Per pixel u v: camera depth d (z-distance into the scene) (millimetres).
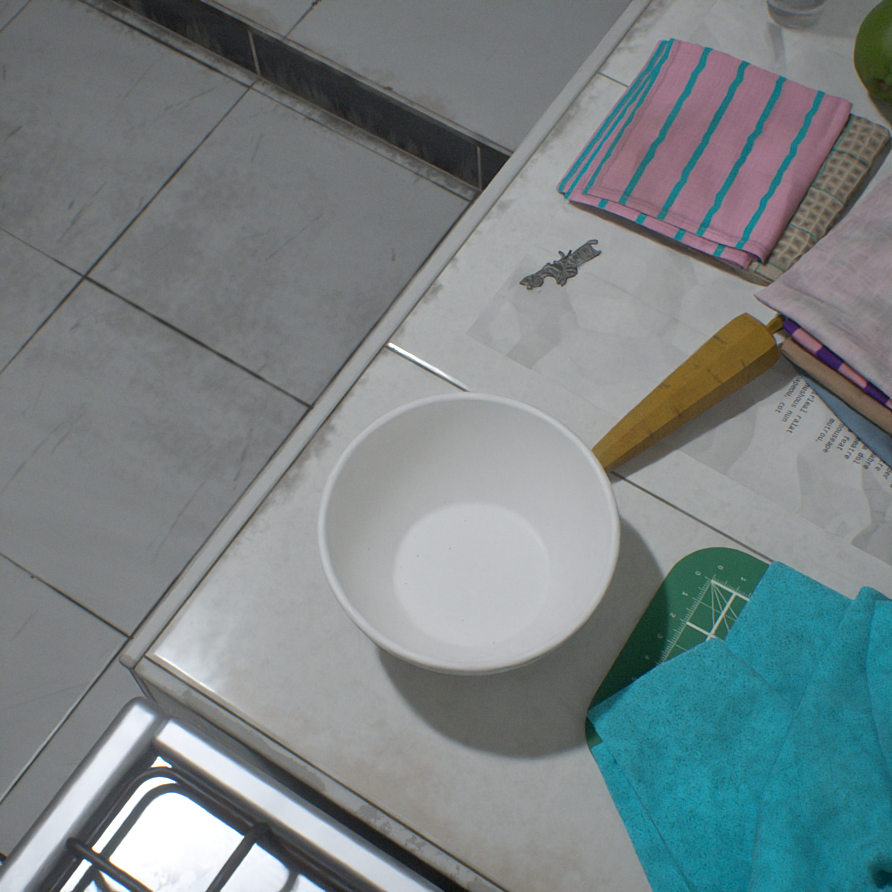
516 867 780
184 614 844
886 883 748
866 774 764
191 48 2177
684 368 861
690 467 865
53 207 2078
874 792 759
